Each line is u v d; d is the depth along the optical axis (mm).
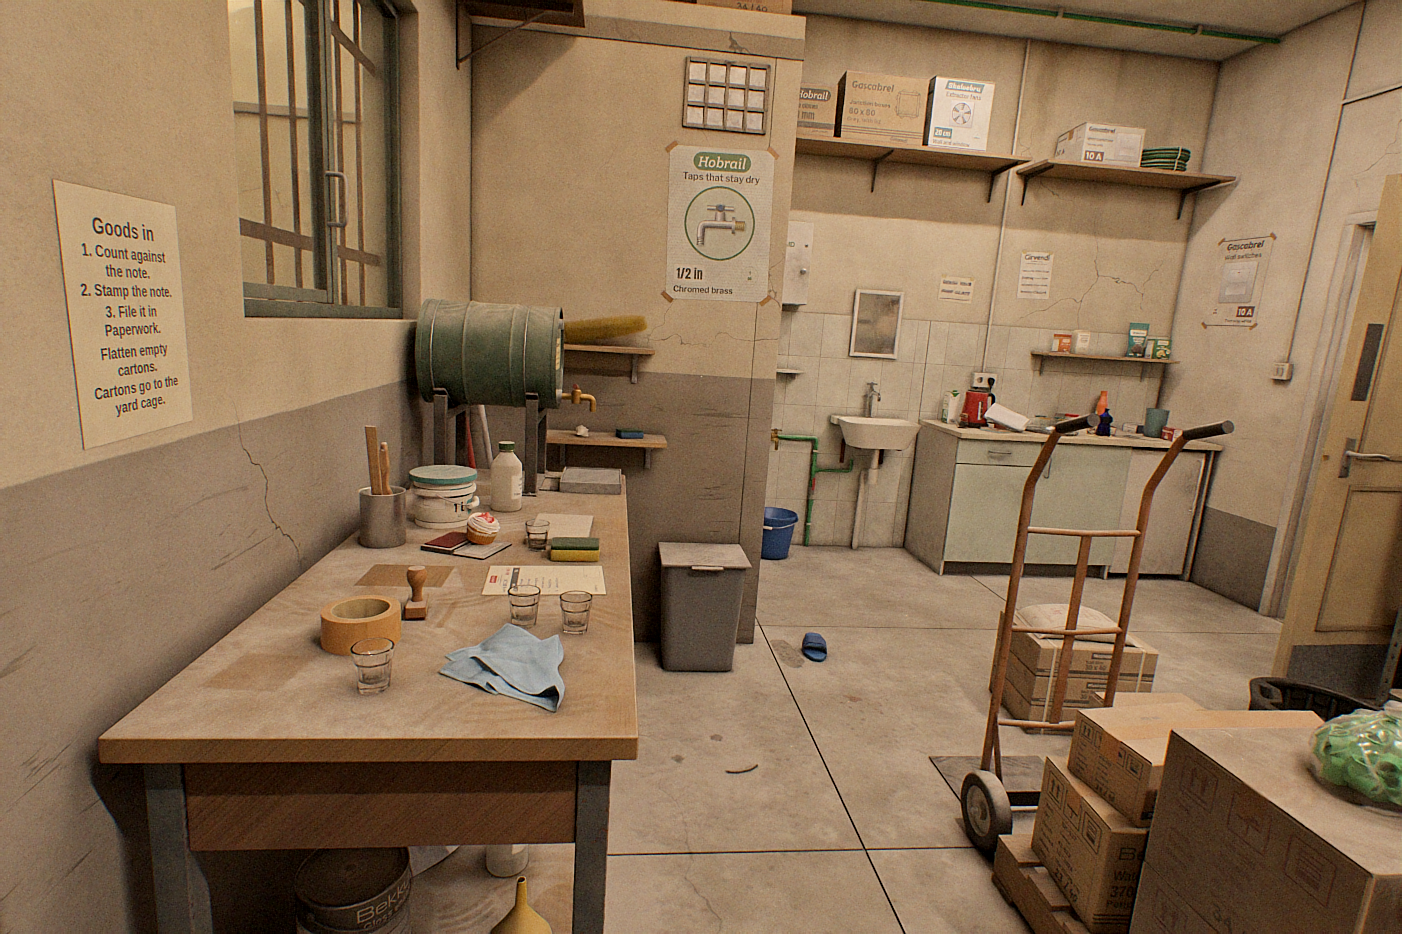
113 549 815
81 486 761
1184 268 4556
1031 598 3923
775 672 2878
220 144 996
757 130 2707
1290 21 3777
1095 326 4584
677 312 2818
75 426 749
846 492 4613
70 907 771
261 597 1170
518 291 2739
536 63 2594
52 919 746
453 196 2382
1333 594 2838
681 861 1829
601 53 2610
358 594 1197
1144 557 4339
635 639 3065
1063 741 2507
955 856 1909
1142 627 3607
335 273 1547
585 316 2784
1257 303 4024
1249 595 3998
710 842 1903
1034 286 4489
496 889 1385
